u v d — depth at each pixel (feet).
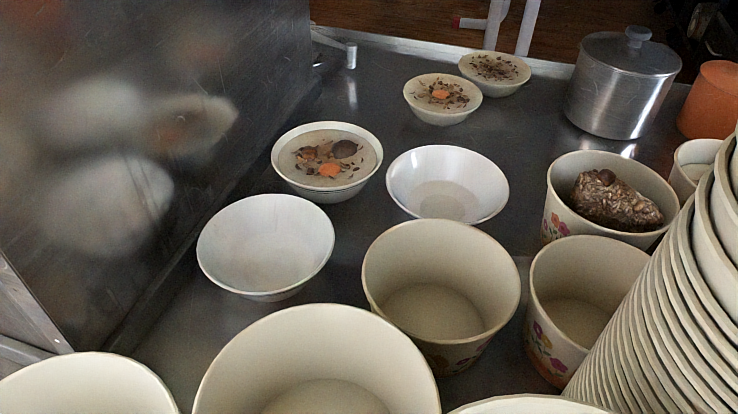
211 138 1.512
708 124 2.012
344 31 2.781
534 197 1.818
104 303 1.188
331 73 2.482
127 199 1.193
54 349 1.174
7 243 0.886
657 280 0.573
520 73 2.290
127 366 0.968
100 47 1.004
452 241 1.385
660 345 0.551
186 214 1.467
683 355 0.521
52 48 0.891
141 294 1.330
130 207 1.210
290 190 1.811
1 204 0.858
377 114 2.208
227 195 1.638
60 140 0.957
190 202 1.474
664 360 0.541
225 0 1.415
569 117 2.187
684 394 0.534
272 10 1.713
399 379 1.077
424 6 9.965
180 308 1.417
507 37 8.956
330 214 1.724
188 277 1.501
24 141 0.877
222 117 1.548
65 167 0.984
